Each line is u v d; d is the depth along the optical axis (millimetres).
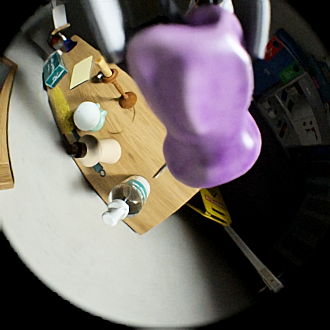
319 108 262
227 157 70
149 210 313
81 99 345
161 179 320
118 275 124
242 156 70
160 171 317
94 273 92
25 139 156
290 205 954
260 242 978
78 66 353
